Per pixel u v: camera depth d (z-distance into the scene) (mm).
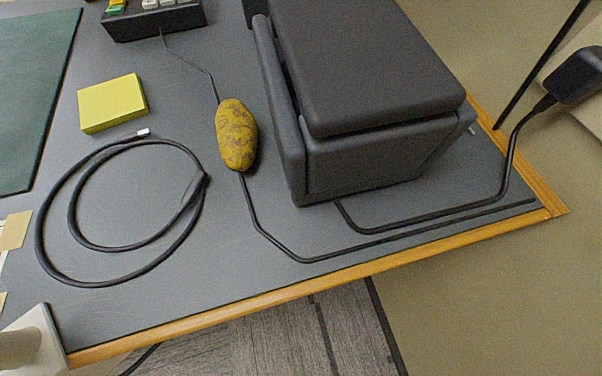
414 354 729
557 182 241
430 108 147
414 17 378
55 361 180
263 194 249
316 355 939
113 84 316
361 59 161
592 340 246
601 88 188
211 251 223
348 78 152
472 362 454
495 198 237
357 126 144
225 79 332
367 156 173
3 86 326
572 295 254
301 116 164
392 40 170
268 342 961
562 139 228
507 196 245
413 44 168
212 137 285
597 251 223
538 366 316
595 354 247
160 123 296
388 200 244
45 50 362
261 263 217
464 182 253
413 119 160
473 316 418
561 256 255
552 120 232
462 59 313
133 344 189
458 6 299
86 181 259
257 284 209
